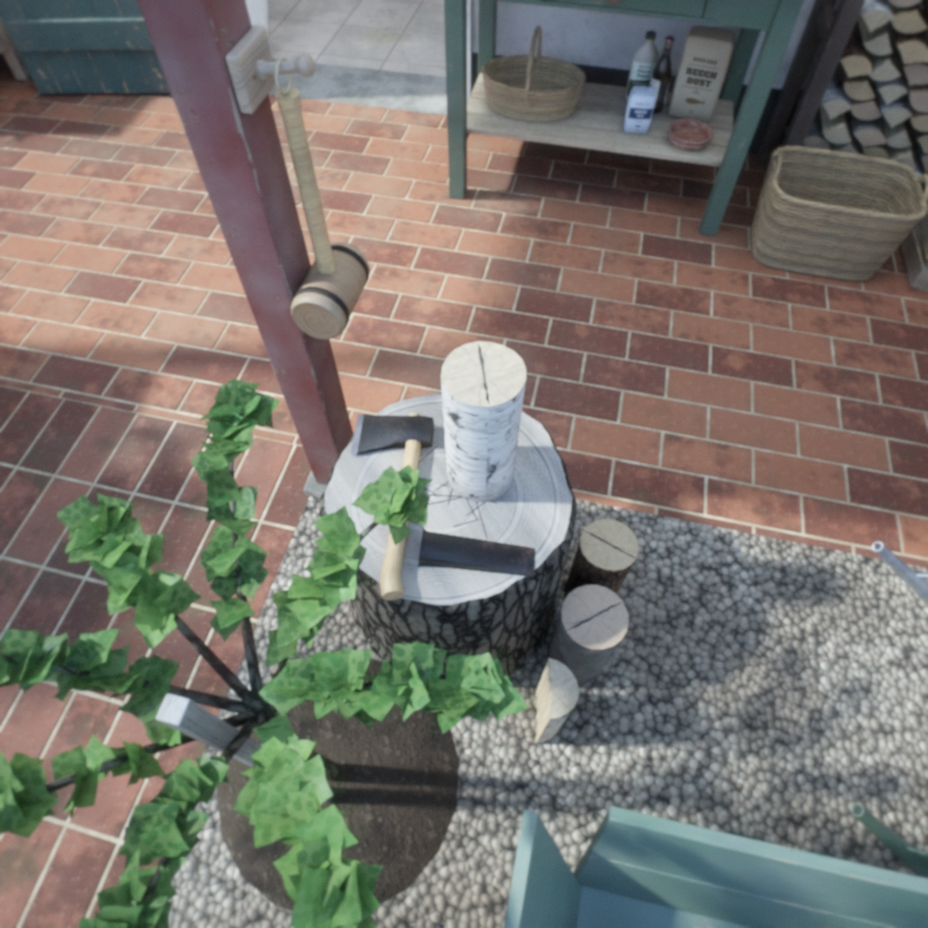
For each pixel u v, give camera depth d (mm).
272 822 516
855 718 1315
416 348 1877
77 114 2601
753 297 1991
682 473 1642
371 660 1386
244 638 726
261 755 595
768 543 1533
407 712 605
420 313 1955
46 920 1133
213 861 1186
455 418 901
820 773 1259
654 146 2036
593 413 1746
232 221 949
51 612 1450
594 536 1258
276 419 1742
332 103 2621
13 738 1303
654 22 2133
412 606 987
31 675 598
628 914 856
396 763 1240
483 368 889
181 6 700
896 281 2026
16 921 1131
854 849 1186
